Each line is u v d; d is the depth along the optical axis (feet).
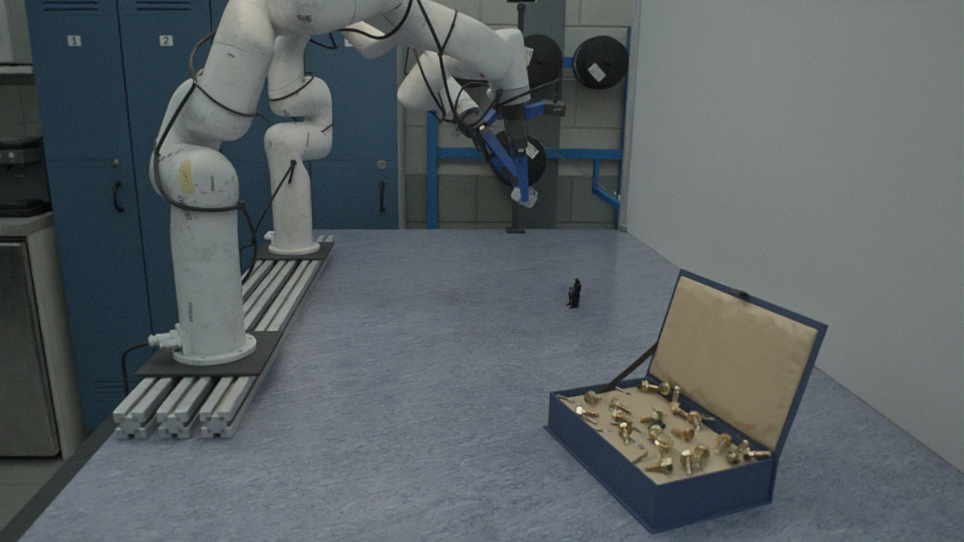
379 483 2.626
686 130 5.646
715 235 5.096
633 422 2.748
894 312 3.128
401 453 2.844
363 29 4.810
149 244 7.832
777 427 2.471
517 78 4.212
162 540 2.270
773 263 4.242
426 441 2.944
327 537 2.303
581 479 2.667
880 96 3.211
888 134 3.158
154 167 3.256
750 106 4.524
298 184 5.442
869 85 3.291
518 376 3.620
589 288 5.231
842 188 3.522
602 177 9.545
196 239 3.204
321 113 5.557
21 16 7.725
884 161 3.189
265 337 3.706
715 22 5.053
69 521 2.356
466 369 3.703
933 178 2.873
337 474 2.683
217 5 7.188
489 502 2.513
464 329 4.315
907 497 2.548
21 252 7.522
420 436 2.986
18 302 7.649
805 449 2.898
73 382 8.475
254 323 4.081
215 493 2.542
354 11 3.232
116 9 7.161
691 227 5.557
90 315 8.027
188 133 3.420
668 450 2.574
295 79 5.254
